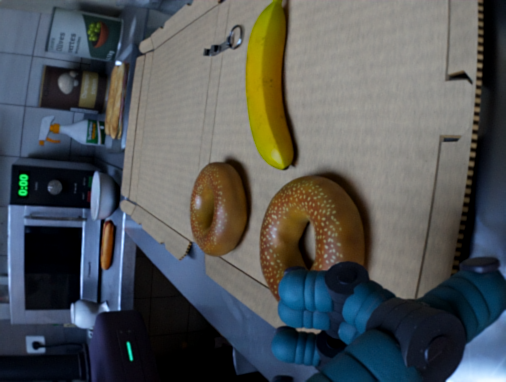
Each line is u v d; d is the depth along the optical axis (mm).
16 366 574
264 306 342
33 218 986
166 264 608
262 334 356
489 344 172
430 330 70
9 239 989
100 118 1408
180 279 550
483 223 184
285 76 345
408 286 219
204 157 492
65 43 1094
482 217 185
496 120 180
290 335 140
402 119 231
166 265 608
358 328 108
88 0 1172
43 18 1298
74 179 1076
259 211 369
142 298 1673
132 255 932
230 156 429
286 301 121
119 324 560
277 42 336
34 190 1016
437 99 209
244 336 384
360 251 235
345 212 239
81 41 1112
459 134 196
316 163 301
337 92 284
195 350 1852
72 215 1084
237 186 375
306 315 131
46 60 1334
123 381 486
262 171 369
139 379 497
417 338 69
